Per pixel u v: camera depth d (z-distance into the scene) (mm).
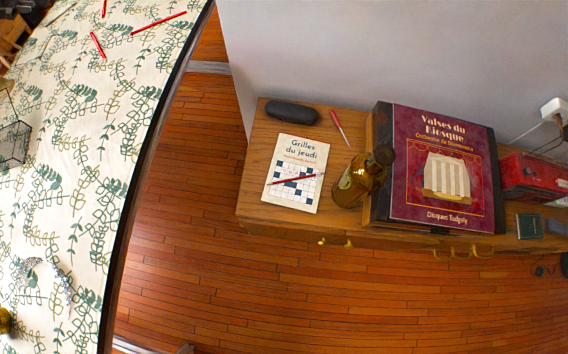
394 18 465
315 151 736
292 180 706
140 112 499
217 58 1517
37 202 436
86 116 497
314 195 699
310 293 1142
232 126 1376
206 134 1360
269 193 699
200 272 1156
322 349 1064
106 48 558
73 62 548
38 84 531
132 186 466
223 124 1378
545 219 690
